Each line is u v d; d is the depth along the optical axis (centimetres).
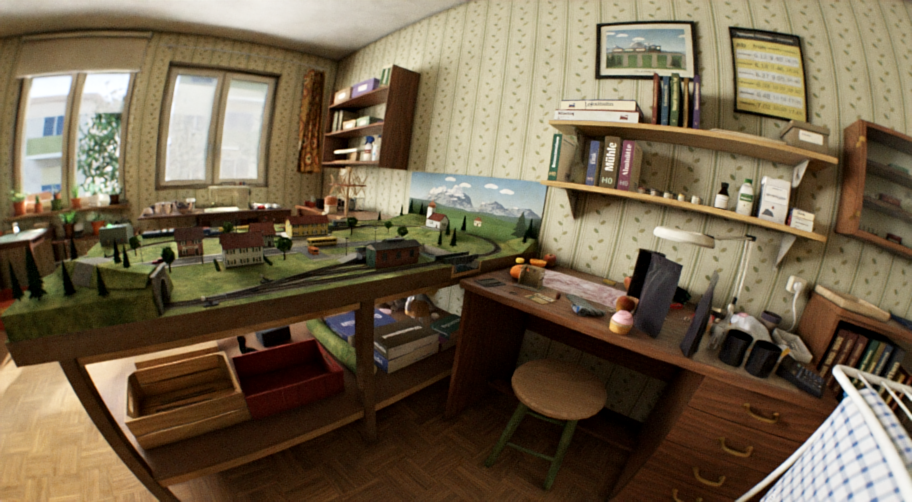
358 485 80.2
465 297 103.9
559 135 110.5
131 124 140.2
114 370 90.1
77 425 49.7
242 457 62.5
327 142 237.2
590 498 78.0
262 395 76.5
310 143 254.8
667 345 62.5
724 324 58.6
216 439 62.8
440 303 195.7
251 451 63.9
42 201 96.7
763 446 40.4
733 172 80.7
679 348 60.8
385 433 108.6
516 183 146.9
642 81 96.8
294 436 75.0
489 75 146.8
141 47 116.9
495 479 89.5
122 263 37.9
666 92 79.1
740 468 43.6
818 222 58.9
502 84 142.6
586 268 129.0
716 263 90.3
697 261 95.6
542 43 122.3
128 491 40.8
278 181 260.3
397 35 193.0
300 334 135.5
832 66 37.6
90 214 132.8
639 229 110.7
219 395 80.9
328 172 283.5
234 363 90.7
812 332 54.1
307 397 89.7
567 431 80.0
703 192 90.5
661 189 102.0
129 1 70.2
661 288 66.7
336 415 87.9
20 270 82.6
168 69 148.9
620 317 68.7
